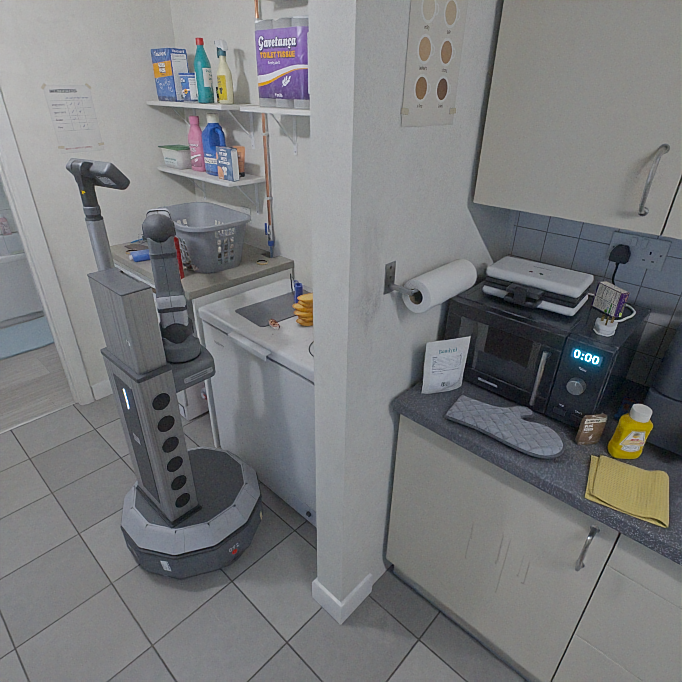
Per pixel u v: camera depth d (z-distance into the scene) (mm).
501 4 1100
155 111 2514
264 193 2389
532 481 1101
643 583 1036
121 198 2541
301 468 1888
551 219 1447
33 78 2085
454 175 1210
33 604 1714
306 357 1660
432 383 1346
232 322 1897
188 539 1709
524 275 1264
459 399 1302
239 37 2122
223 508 1797
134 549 1769
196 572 1761
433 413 1286
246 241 2651
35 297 3721
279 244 2451
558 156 1089
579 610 1187
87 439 2513
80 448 2451
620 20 926
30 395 2859
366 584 1713
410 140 1027
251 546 1944
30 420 2644
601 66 973
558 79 1035
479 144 1248
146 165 2578
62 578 1805
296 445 1850
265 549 1932
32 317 3781
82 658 1555
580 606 1181
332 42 851
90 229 1432
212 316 1959
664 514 968
